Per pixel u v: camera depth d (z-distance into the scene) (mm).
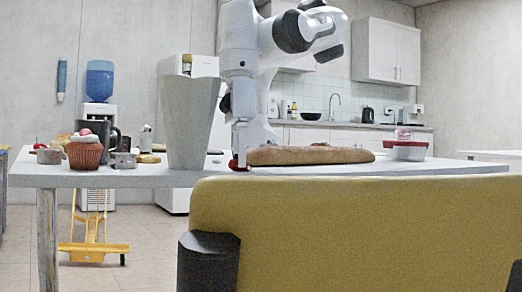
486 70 4711
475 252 150
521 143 4231
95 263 2358
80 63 4011
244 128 888
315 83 5087
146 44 4270
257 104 1524
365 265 141
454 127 5175
